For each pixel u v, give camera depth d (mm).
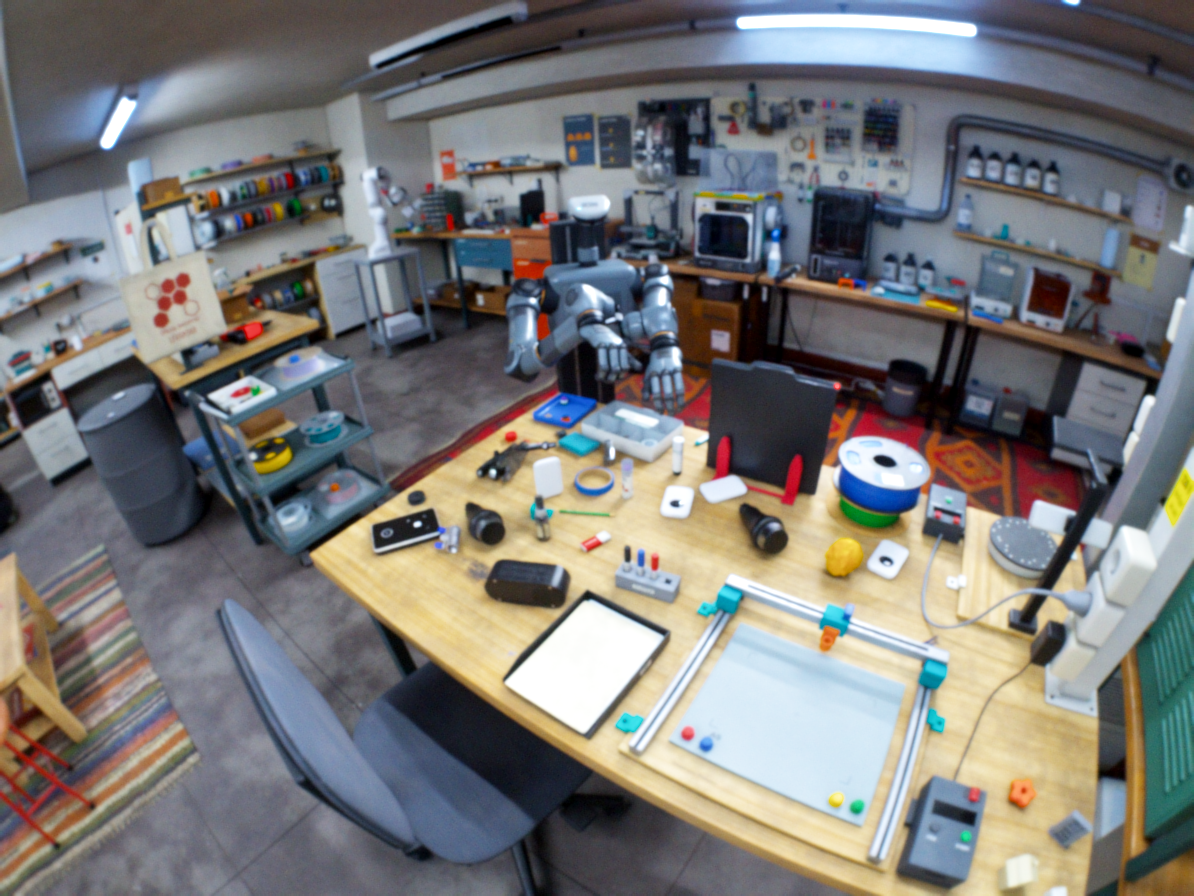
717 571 959
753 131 2994
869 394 3165
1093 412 2091
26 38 659
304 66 2476
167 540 2134
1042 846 419
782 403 1064
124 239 1714
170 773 1151
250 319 2282
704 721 676
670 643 823
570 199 1500
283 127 3837
